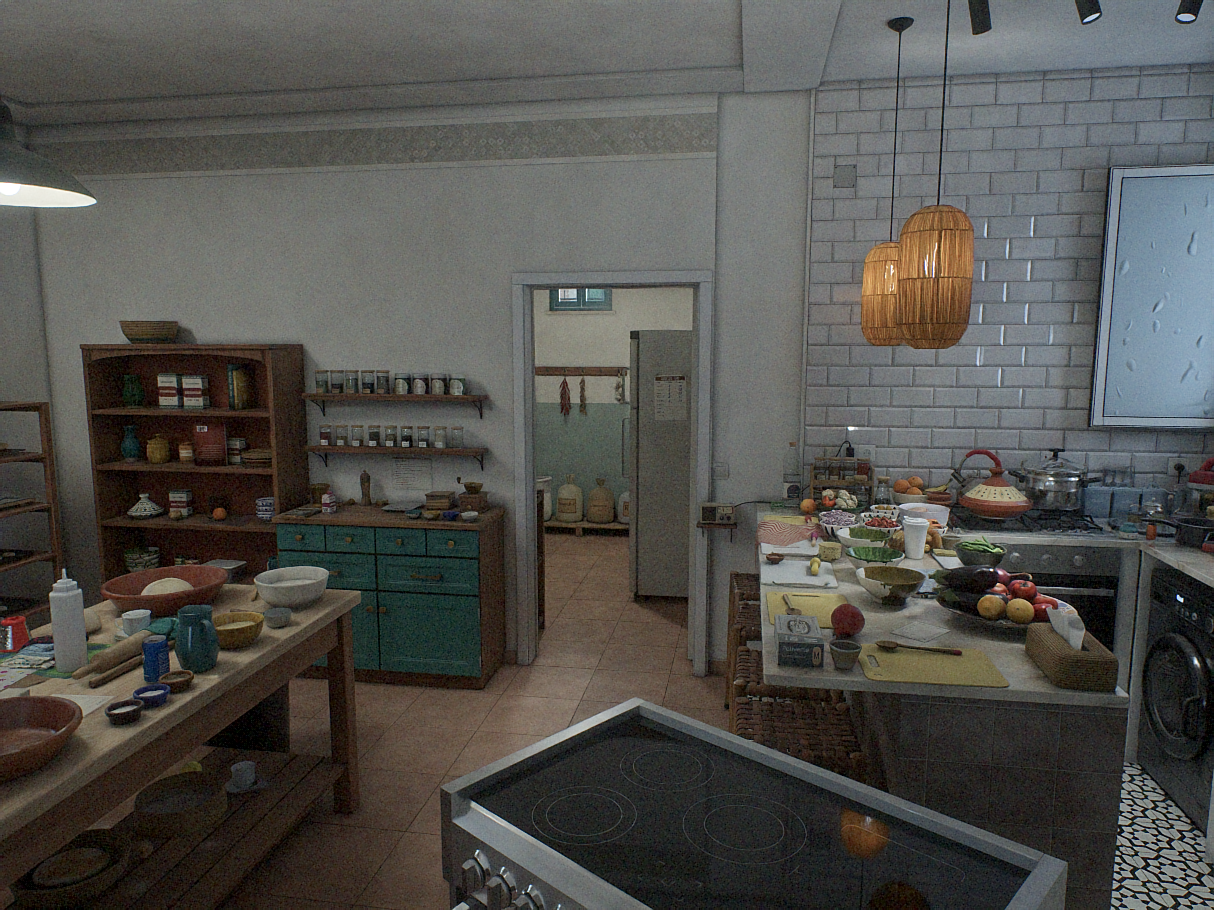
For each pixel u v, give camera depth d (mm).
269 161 4463
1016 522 3759
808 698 2625
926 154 3930
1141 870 2810
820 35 3296
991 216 3925
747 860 1495
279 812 2797
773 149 4070
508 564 4552
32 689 2227
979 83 3855
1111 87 3764
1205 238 3709
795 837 1565
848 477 4040
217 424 4462
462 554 4122
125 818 2771
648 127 4117
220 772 3058
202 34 3350
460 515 4289
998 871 1464
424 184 4344
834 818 1628
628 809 1659
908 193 3964
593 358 7804
